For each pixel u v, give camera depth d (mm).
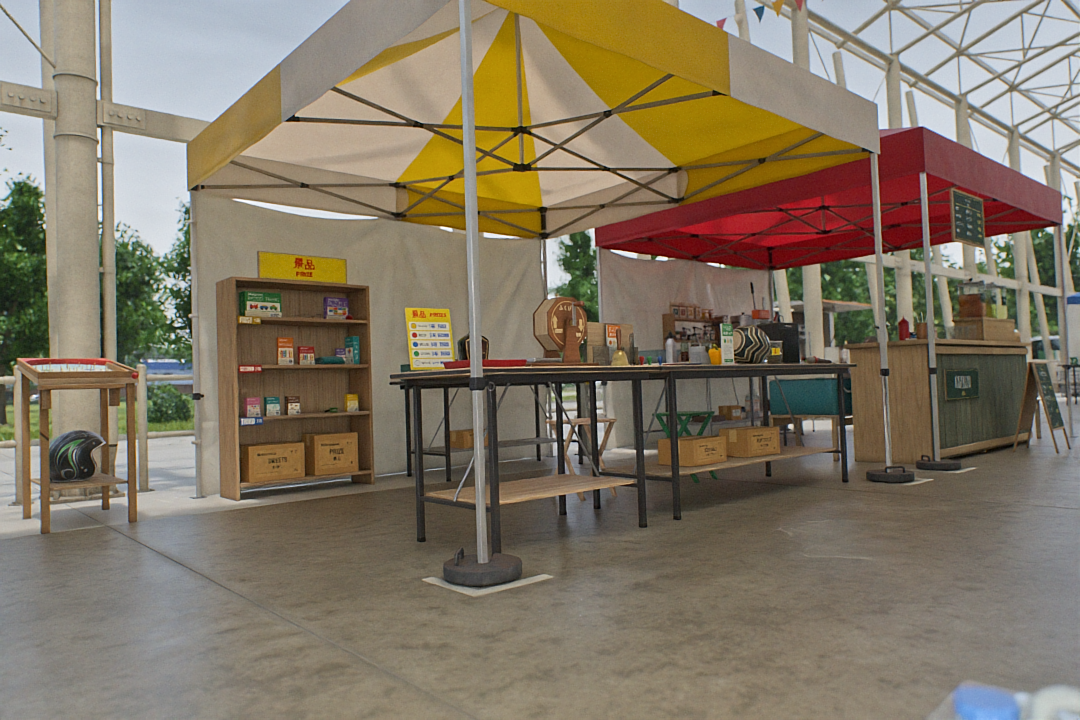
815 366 4185
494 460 2733
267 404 4758
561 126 5555
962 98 15348
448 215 6145
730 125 5034
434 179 5388
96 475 4207
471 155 2521
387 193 5779
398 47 4170
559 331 3189
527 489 3104
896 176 5083
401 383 5384
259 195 5126
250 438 4874
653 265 7839
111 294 5078
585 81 5067
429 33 4081
